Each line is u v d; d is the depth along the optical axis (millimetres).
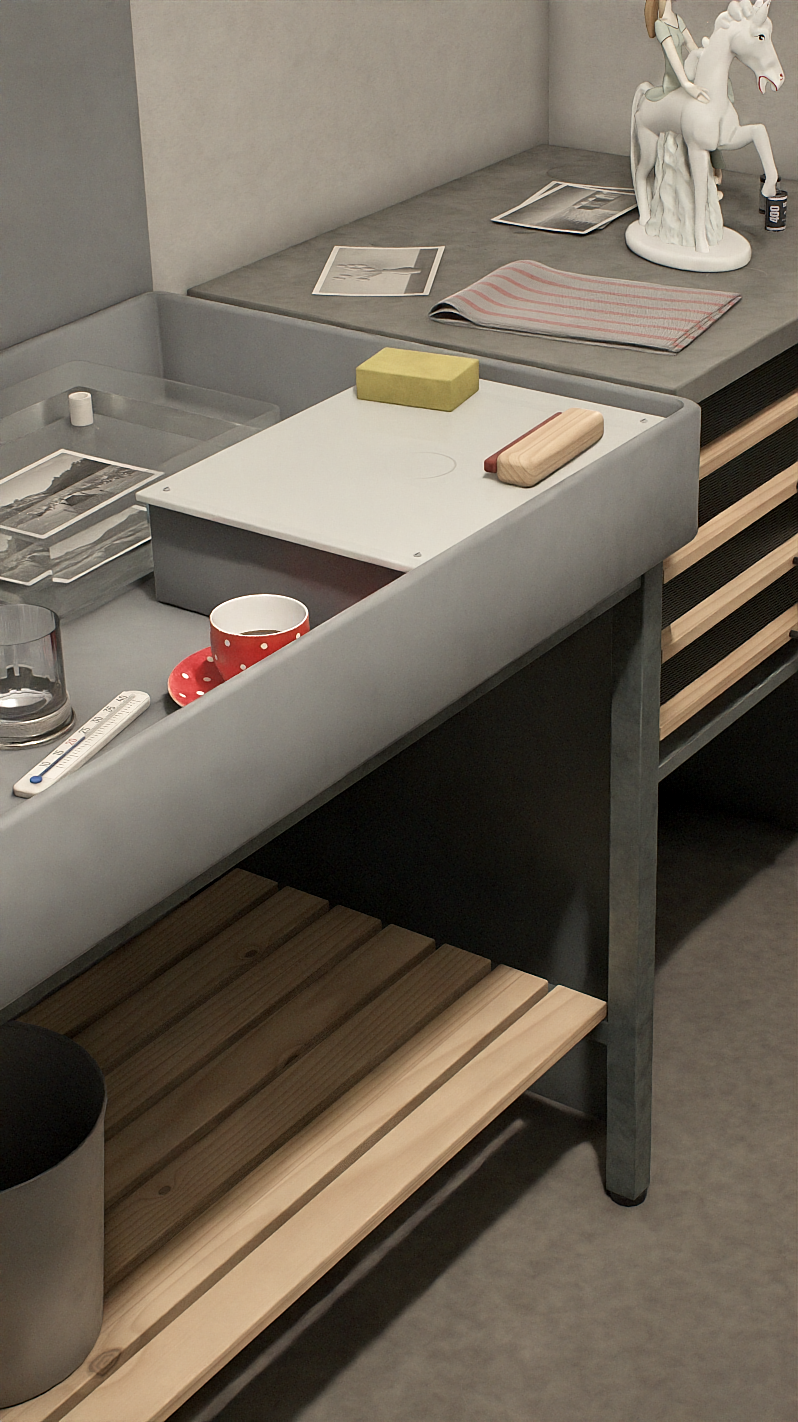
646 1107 2603
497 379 2361
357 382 2303
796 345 2803
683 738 2636
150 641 2102
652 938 2510
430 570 1931
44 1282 2006
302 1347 2468
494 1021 2535
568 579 2113
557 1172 2704
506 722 2633
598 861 2633
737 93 3002
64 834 1635
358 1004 2579
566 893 2680
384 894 2855
